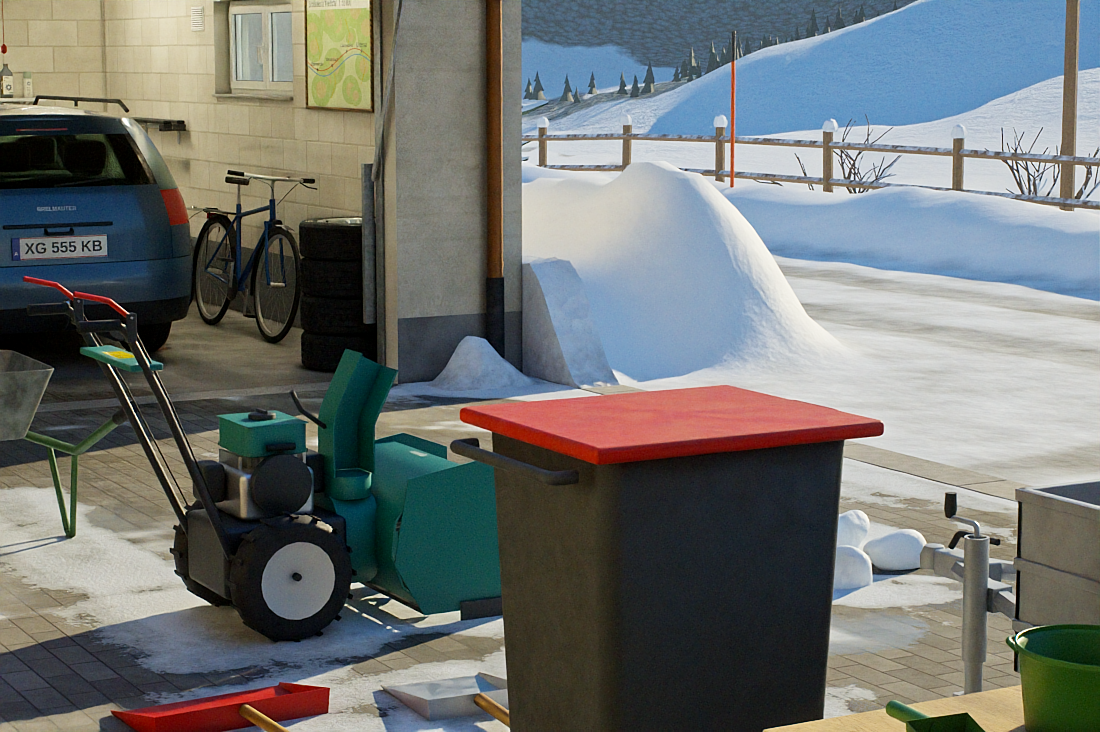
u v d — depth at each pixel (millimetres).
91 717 5983
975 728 3092
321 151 13973
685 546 4243
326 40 13759
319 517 6885
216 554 6788
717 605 4300
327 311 12390
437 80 11914
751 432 4239
